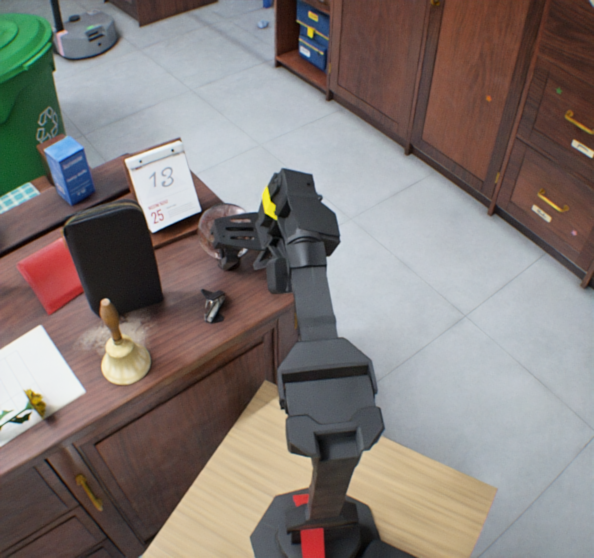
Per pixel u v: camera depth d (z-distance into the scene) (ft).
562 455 5.652
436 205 7.982
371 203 7.969
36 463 2.856
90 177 4.086
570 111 6.043
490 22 6.318
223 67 10.221
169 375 3.166
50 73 6.718
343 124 9.131
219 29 11.220
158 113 9.269
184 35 11.058
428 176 8.373
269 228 2.695
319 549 2.719
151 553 3.017
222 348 3.332
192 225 3.831
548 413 5.970
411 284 7.074
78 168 3.958
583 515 5.223
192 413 3.738
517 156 6.998
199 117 9.195
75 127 9.043
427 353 6.448
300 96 9.625
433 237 7.588
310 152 8.650
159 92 9.681
